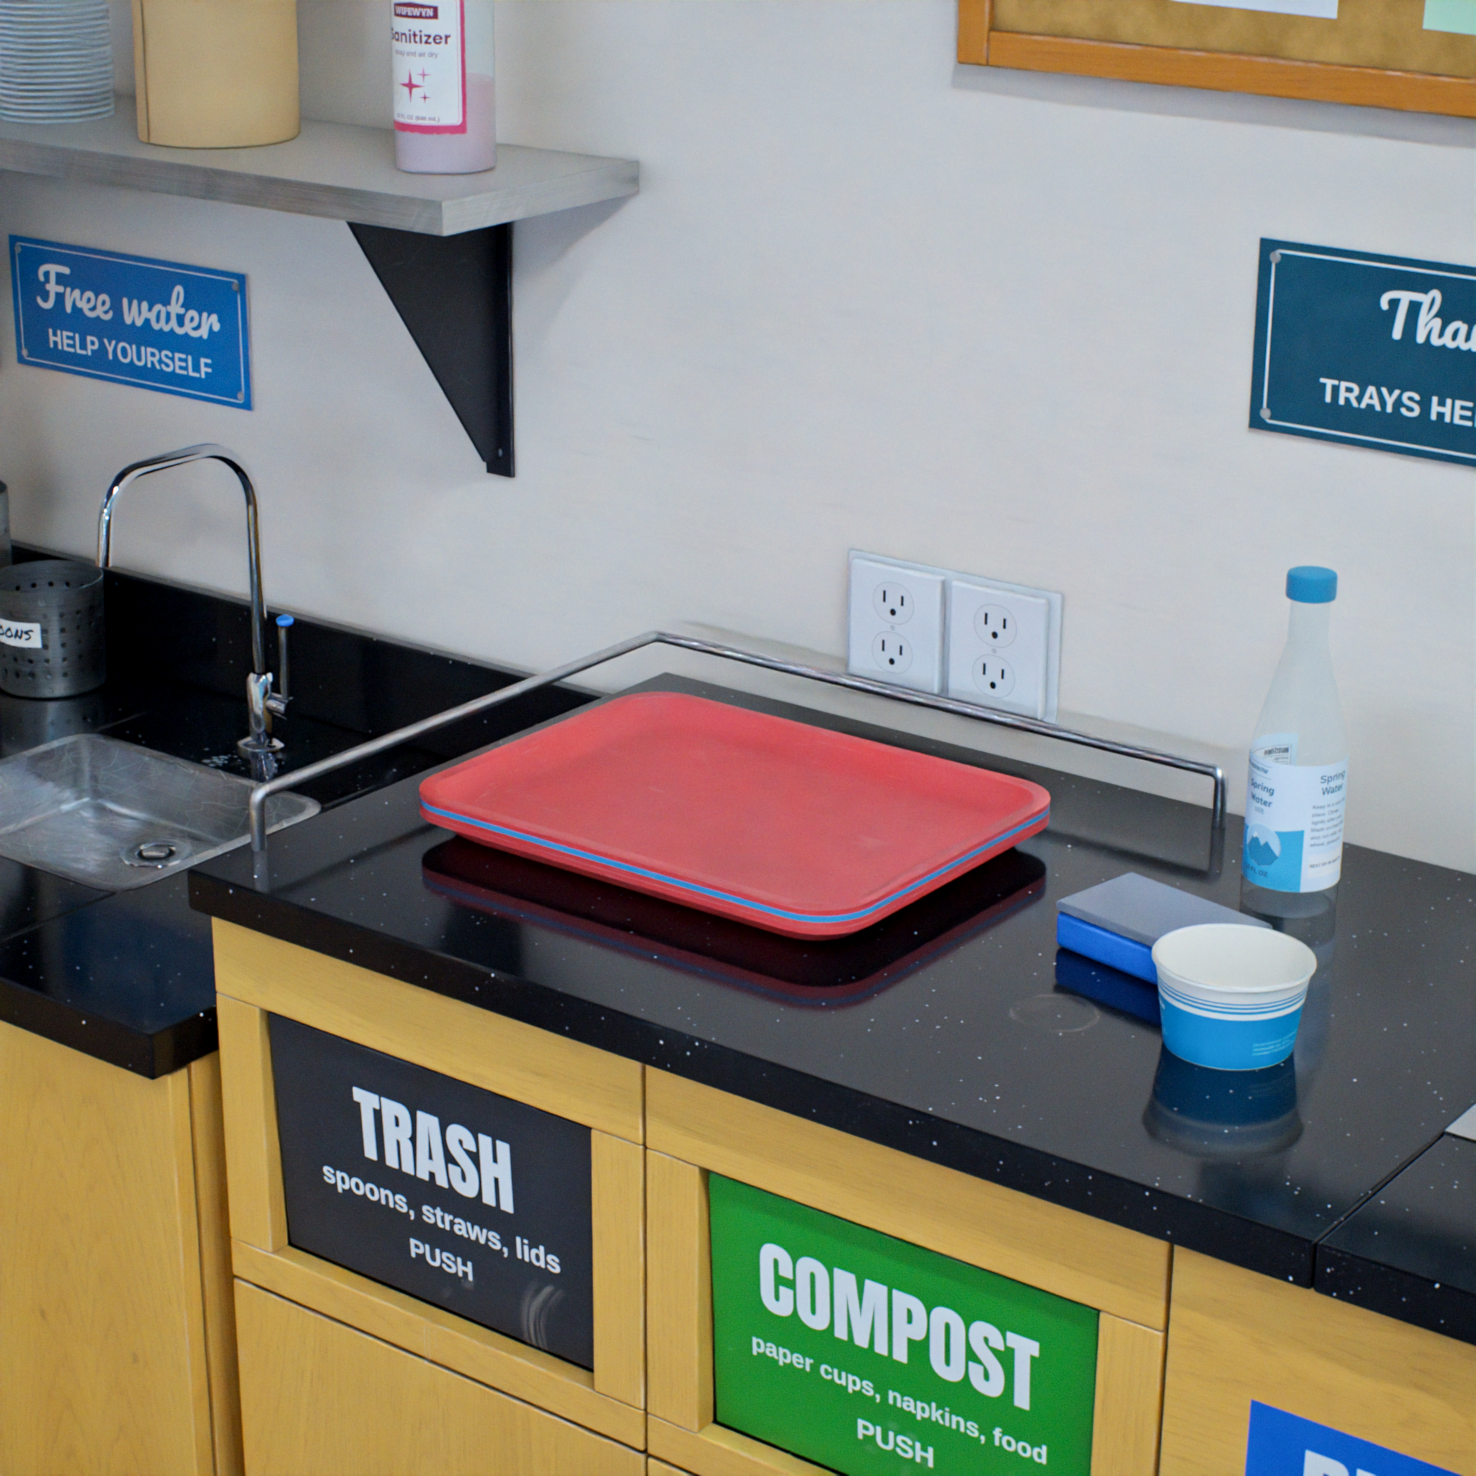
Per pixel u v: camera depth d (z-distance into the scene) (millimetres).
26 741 2642
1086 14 2061
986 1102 1748
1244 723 2152
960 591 2252
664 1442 1961
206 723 2685
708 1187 1890
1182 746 2189
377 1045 2021
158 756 2604
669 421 2390
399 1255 2089
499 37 2387
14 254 2796
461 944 1951
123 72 2650
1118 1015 1855
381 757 2607
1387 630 2065
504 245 2434
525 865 2073
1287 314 2041
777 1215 1855
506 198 2225
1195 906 1929
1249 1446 1678
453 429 2531
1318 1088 1764
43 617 2812
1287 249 2028
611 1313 1957
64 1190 2244
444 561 2578
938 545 2269
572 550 2488
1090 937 1923
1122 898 1941
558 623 2519
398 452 2576
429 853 2093
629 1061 1885
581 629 2506
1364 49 1947
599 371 2419
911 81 2172
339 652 2649
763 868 2029
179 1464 2252
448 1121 2011
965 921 1987
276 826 2456
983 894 2029
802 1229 1846
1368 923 1985
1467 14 1899
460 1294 2063
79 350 2778
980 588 2241
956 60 2145
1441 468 2008
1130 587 2178
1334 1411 1638
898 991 1887
